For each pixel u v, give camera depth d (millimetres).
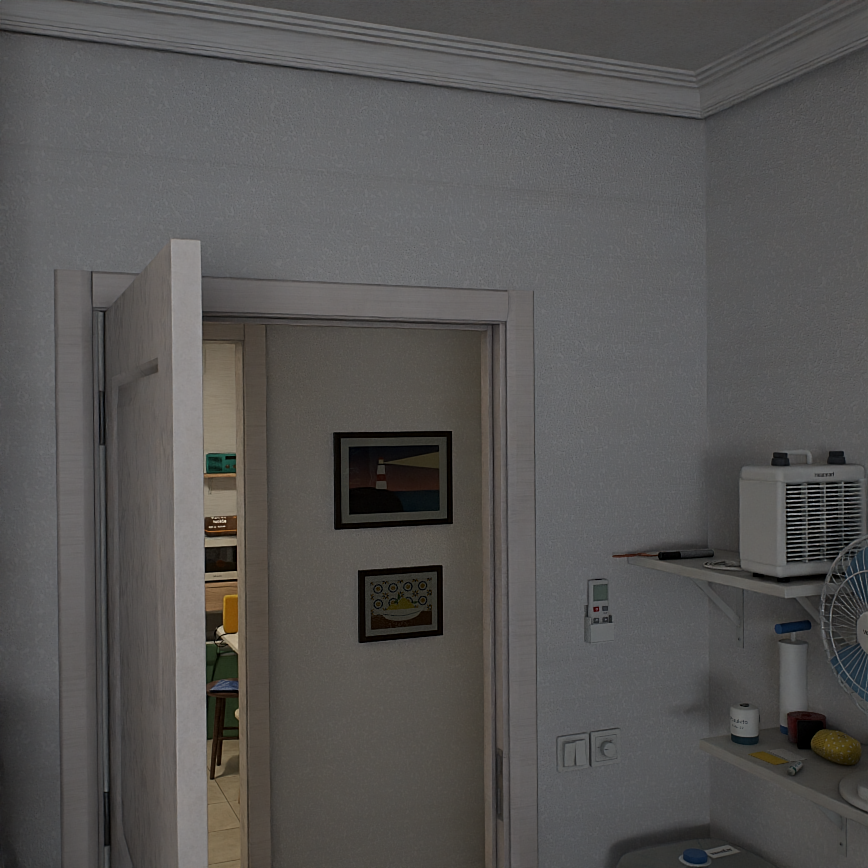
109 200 1962
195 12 1926
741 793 2401
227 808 4833
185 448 1183
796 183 2211
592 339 2376
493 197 2276
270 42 2015
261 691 3284
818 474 1964
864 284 2040
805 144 2185
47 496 1923
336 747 3396
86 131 1946
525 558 2296
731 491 2421
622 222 2405
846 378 2086
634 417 2421
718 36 2117
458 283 2244
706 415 2500
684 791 2481
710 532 2495
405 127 2195
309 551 3357
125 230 1974
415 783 3505
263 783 3288
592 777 2382
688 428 2480
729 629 2434
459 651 3566
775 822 2295
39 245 1915
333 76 2132
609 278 2392
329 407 3381
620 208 2403
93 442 1947
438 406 3531
